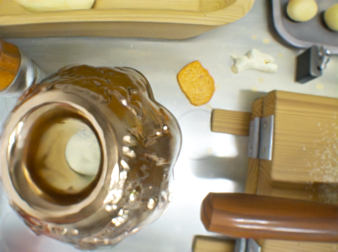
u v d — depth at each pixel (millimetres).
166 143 219
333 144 166
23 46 337
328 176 160
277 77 262
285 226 114
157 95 283
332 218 111
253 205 123
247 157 247
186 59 288
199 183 250
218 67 278
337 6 235
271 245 156
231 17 183
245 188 225
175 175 257
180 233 239
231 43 283
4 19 224
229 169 248
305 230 111
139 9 196
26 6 291
